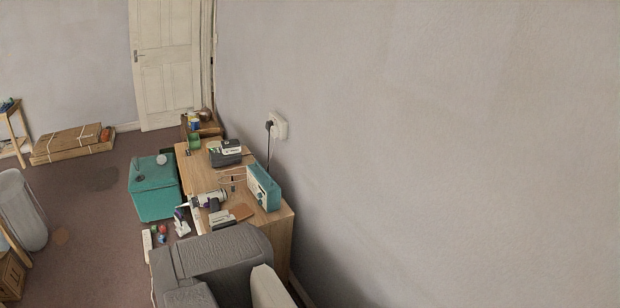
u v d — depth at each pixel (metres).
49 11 1.665
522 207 0.401
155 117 2.958
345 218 0.928
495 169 0.447
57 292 0.984
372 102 0.718
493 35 0.400
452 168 0.536
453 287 0.557
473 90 0.463
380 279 0.809
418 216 0.640
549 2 0.290
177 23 2.612
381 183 0.742
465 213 0.518
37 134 2.090
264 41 1.266
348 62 0.770
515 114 0.396
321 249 1.132
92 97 2.439
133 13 2.237
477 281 0.496
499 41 0.393
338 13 0.762
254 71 1.447
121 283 1.251
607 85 0.238
